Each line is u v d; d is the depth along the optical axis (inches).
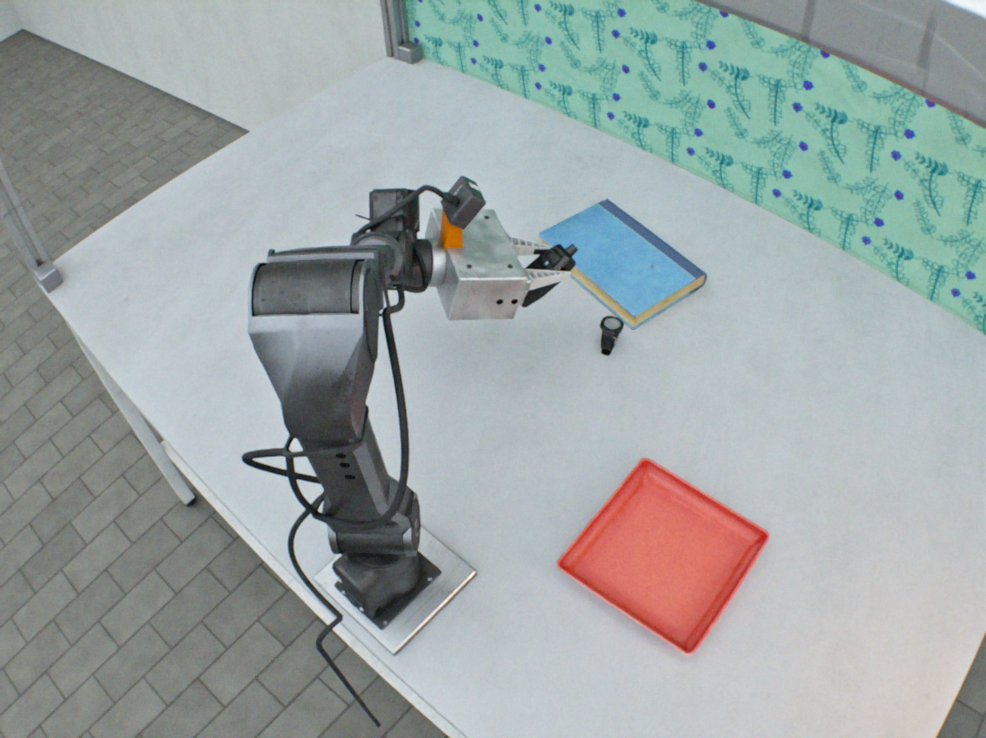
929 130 35.48
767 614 30.80
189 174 53.42
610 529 33.63
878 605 30.45
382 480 25.20
